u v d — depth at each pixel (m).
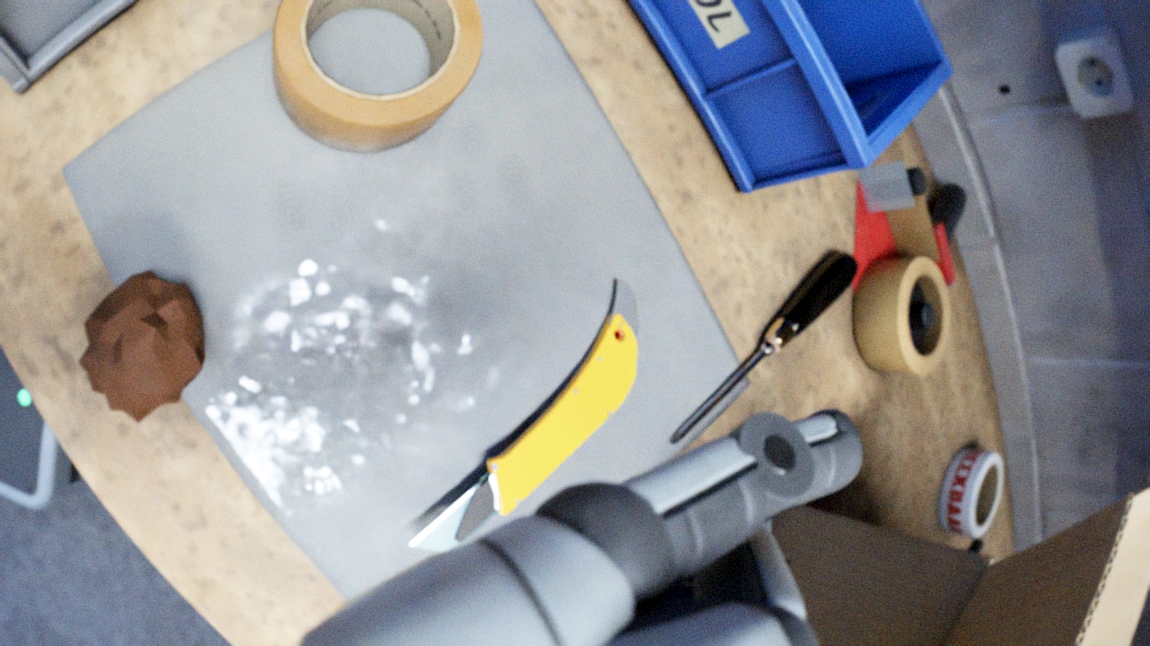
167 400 0.221
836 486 0.101
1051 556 0.180
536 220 0.343
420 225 0.312
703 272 0.398
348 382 0.295
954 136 0.516
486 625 0.054
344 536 0.291
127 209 0.239
